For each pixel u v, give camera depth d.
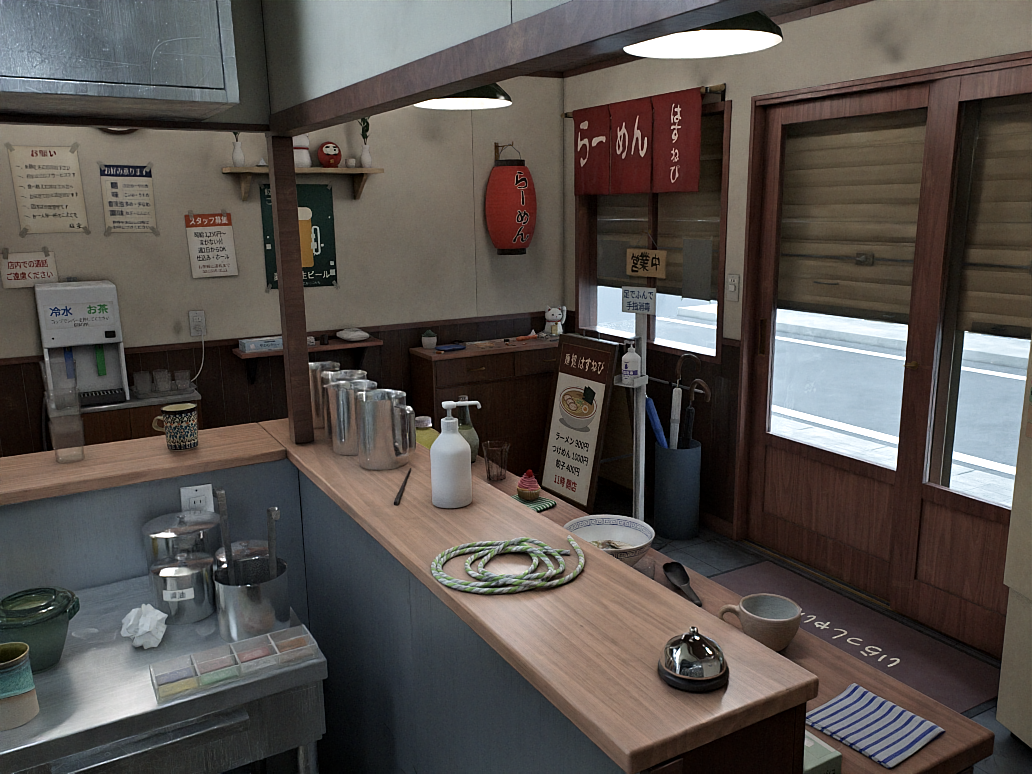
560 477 4.411
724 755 1.002
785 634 1.501
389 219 4.537
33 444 3.890
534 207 4.656
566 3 0.874
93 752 1.405
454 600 1.259
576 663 1.073
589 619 1.185
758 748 1.031
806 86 3.438
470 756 1.354
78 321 3.615
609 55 4.378
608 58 4.468
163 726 1.445
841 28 3.268
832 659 1.509
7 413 3.818
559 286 5.149
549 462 4.499
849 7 3.228
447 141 4.623
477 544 1.435
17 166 3.669
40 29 1.365
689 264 4.279
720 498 4.173
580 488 4.268
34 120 1.696
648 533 1.889
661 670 1.032
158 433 3.845
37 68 1.372
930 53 2.973
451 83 1.121
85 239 3.847
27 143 3.676
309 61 1.634
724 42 1.510
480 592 1.264
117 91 1.428
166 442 2.118
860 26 3.196
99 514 1.887
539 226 5.004
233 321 4.229
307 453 2.002
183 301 4.097
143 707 1.436
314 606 2.117
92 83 1.409
